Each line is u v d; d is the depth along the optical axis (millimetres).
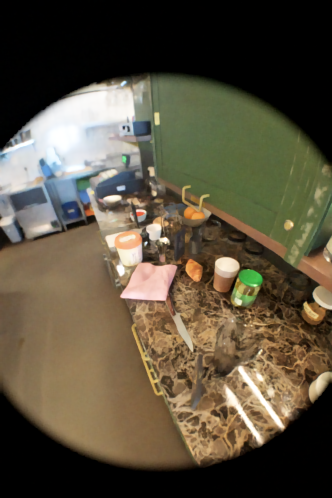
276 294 591
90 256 2401
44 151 2603
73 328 1568
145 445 918
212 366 433
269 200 445
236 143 471
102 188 1364
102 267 2206
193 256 778
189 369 432
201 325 523
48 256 2471
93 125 2462
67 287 1972
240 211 551
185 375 421
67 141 2664
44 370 1278
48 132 2450
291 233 414
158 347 480
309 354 425
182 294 618
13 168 2527
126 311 1684
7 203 2729
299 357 424
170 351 470
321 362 402
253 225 521
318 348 433
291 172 359
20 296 1898
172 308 553
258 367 419
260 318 526
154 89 721
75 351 1401
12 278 2149
